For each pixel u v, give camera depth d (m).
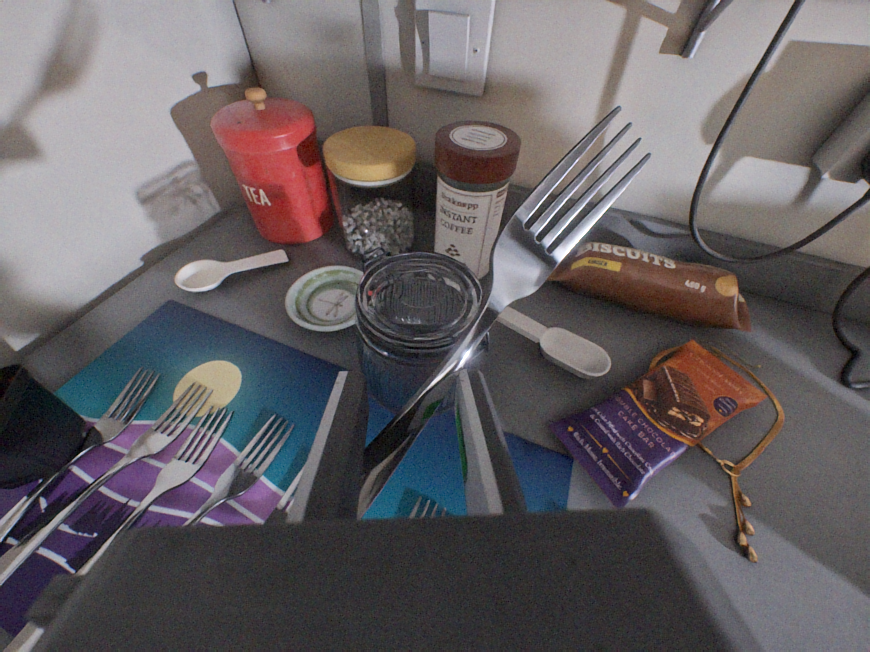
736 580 0.238
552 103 0.376
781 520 0.263
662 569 0.051
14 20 0.273
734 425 0.312
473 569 0.051
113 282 0.403
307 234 0.449
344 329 0.368
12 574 0.203
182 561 0.051
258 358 0.339
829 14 0.263
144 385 0.305
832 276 0.375
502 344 0.362
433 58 0.375
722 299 0.343
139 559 0.051
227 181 0.500
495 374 0.338
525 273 0.123
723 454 0.295
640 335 0.376
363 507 0.116
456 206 0.330
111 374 0.322
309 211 0.429
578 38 0.330
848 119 0.293
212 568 0.050
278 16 0.420
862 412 0.324
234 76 0.459
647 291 0.359
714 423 0.284
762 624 0.223
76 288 0.371
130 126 0.370
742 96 0.277
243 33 0.454
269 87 0.495
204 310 0.378
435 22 0.347
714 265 0.416
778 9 0.271
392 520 0.057
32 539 0.214
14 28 0.275
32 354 0.335
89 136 0.341
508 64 0.366
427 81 0.399
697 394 0.300
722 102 0.323
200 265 0.405
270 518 0.248
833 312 0.369
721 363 0.334
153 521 0.248
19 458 0.232
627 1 0.299
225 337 0.353
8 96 0.284
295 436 0.291
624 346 0.365
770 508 0.268
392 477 0.273
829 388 0.340
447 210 0.341
